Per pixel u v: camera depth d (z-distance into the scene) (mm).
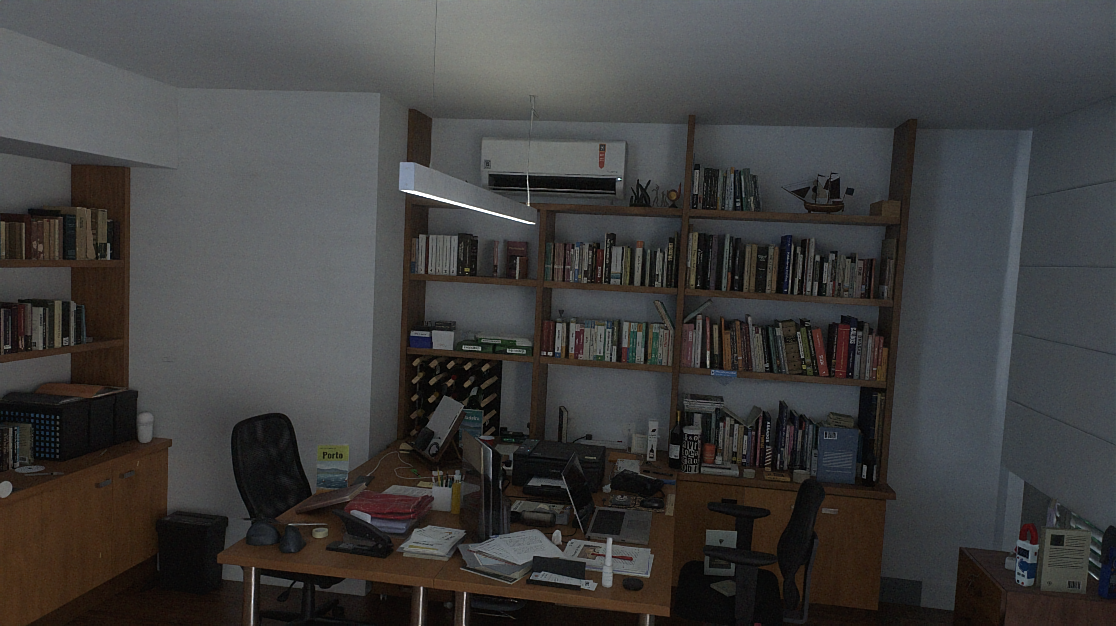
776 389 4470
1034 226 4006
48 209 3926
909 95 3471
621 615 4100
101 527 3857
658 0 2362
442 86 3761
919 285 4312
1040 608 3011
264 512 3578
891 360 4070
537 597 2571
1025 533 3103
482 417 4353
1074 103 3490
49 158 3992
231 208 4167
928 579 4403
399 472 3838
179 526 4085
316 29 2879
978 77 3105
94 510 3803
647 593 2594
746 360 4212
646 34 2722
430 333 4505
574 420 4660
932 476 4368
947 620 4256
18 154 3868
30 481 3477
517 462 3693
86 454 3933
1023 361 4033
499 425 4738
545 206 4316
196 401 4274
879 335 4177
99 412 4001
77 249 3923
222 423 4259
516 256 4595
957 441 4335
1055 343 3703
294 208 4111
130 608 3927
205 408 4269
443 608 4077
